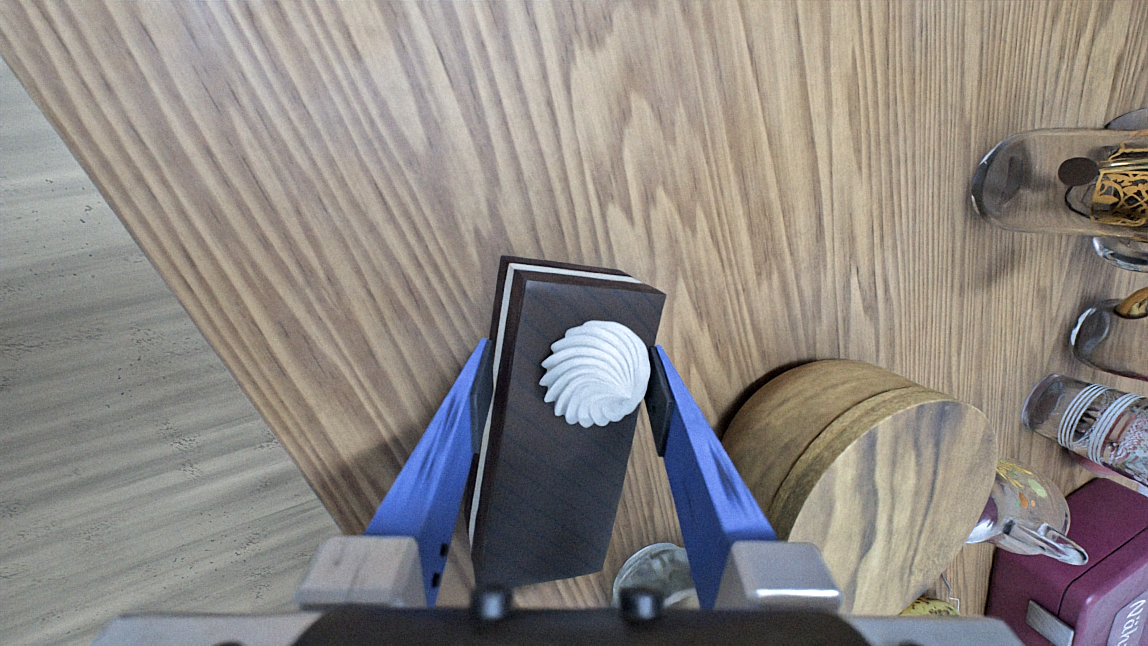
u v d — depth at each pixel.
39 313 0.263
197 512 0.323
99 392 0.283
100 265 0.266
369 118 0.151
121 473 0.300
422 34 0.149
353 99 0.148
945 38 0.225
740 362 0.239
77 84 0.125
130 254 0.269
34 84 0.122
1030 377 0.346
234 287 0.151
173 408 0.299
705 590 0.102
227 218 0.145
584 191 0.183
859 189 0.234
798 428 0.199
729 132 0.199
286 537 0.350
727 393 0.242
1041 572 0.377
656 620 0.055
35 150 0.243
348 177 0.153
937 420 0.194
